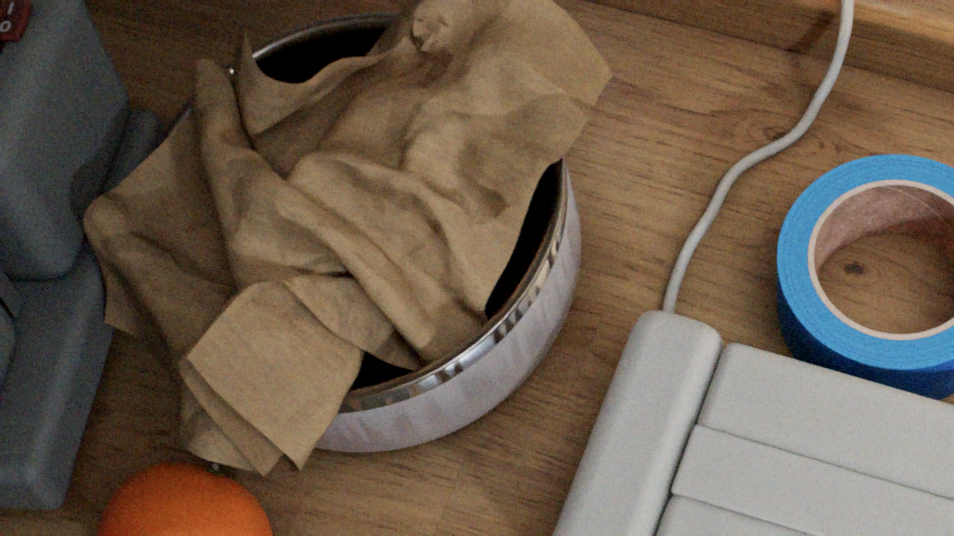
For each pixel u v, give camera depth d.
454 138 0.622
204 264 0.632
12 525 0.653
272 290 0.573
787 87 0.754
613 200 0.726
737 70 0.758
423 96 0.629
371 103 0.640
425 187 0.604
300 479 0.665
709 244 0.716
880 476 0.602
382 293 0.590
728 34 0.766
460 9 0.661
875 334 0.643
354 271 0.585
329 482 0.665
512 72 0.643
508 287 0.699
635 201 0.726
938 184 0.674
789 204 0.726
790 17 0.734
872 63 0.750
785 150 0.738
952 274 0.711
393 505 0.661
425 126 0.618
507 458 0.671
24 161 0.581
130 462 0.667
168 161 0.636
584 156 0.736
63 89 0.613
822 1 0.714
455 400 0.626
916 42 0.721
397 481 0.665
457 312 0.627
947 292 0.707
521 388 0.685
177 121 0.643
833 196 0.671
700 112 0.747
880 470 0.602
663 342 0.622
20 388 0.607
